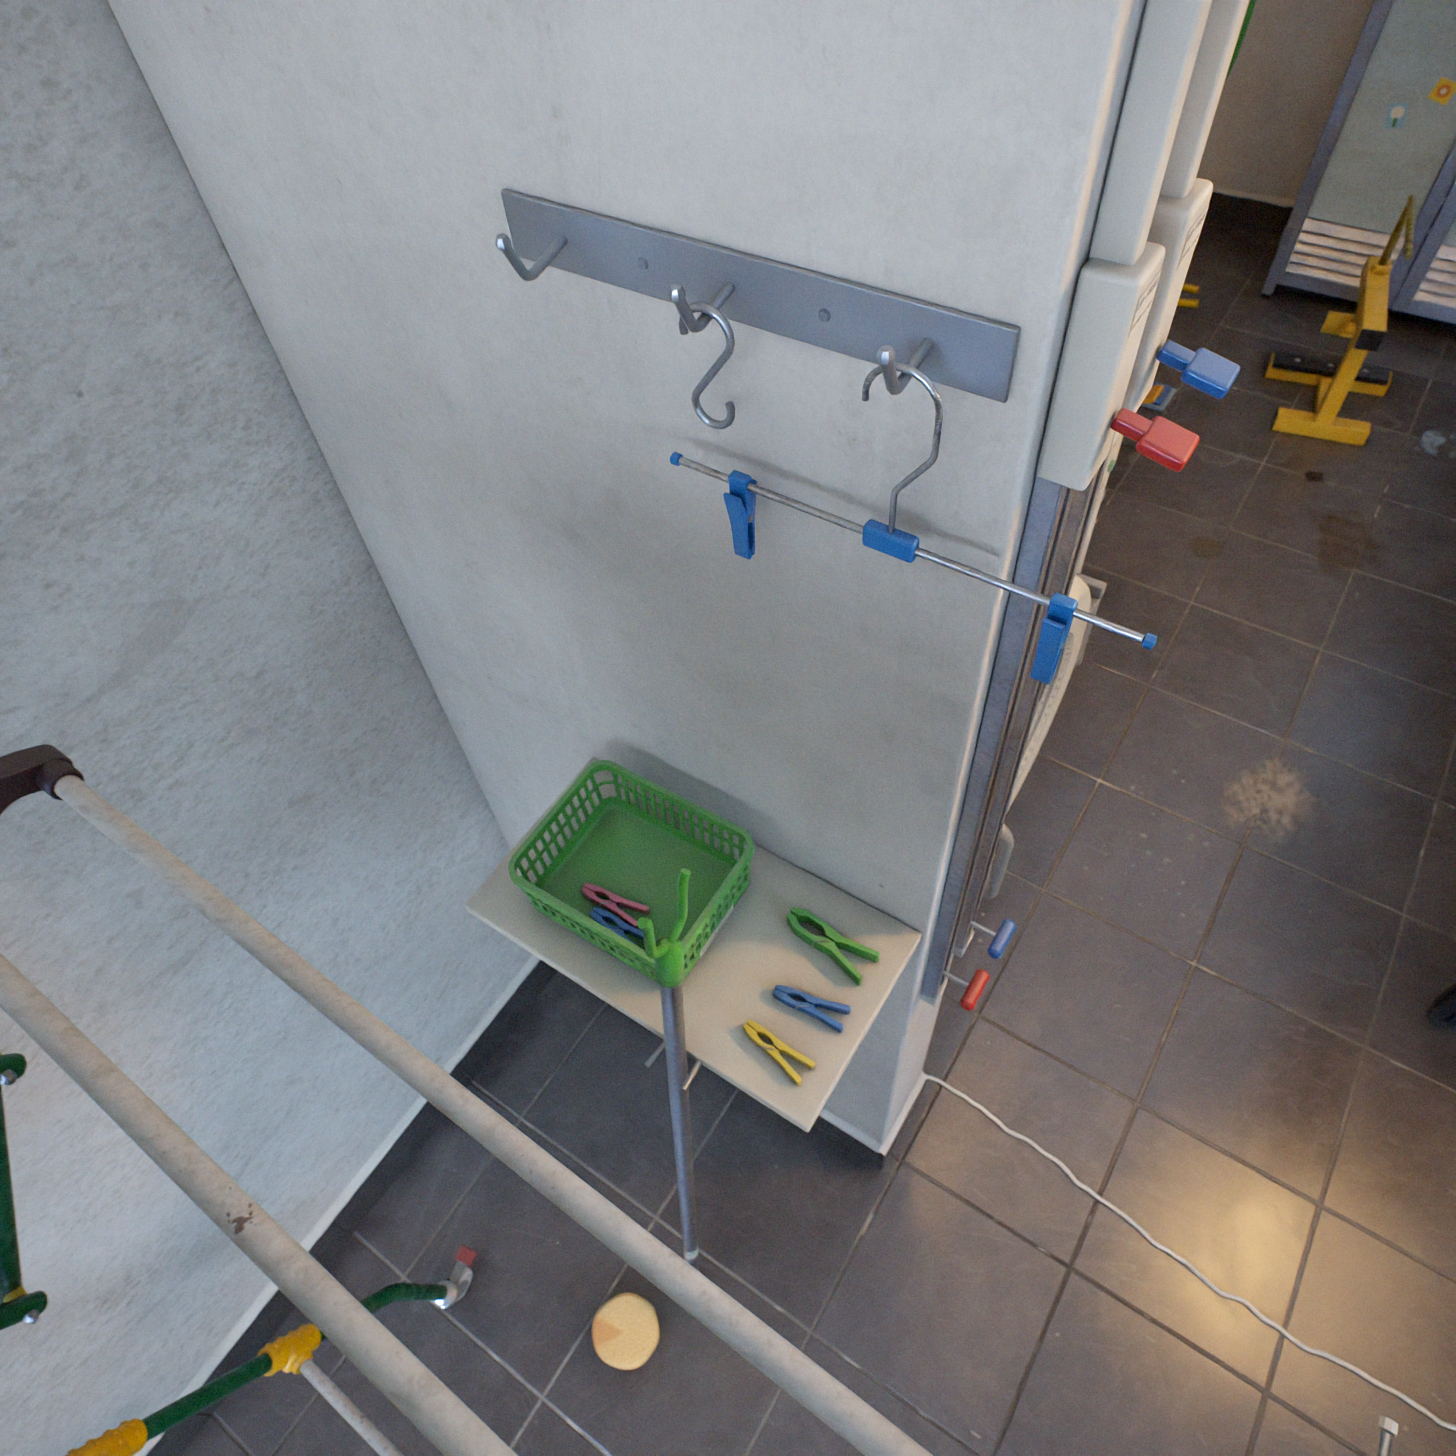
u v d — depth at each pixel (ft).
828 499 2.040
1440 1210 5.159
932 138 1.405
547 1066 5.925
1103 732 7.116
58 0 2.156
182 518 2.895
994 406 1.660
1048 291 1.468
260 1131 4.406
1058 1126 5.531
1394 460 8.646
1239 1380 4.779
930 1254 5.190
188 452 2.827
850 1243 5.247
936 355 1.635
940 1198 5.350
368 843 4.233
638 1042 5.978
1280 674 7.325
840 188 1.539
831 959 3.145
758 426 2.006
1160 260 1.487
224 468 2.943
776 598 2.377
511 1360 5.022
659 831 3.460
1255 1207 5.222
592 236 1.874
